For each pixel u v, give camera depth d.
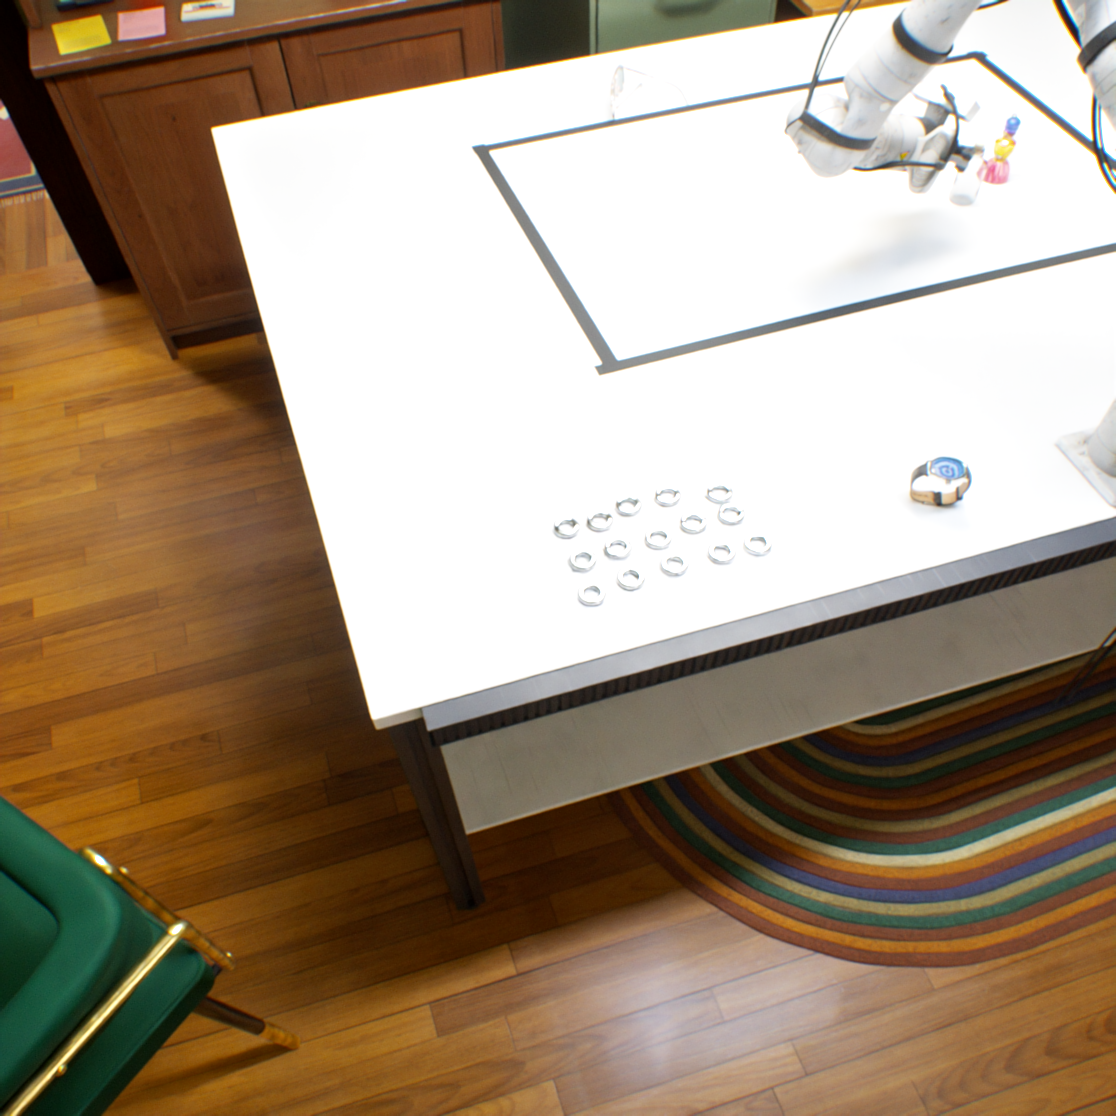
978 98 1.719
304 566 2.149
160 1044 1.218
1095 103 1.043
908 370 1.324
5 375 2.553
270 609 2.086
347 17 1.988
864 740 1.850
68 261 2.831
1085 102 1.701
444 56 2.133
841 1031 1.563
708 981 1.615
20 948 1.221
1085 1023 1.552
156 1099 1.542
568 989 1.617
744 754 1.845
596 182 1.608
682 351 1.364
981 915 1.654
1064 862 1.702
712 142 1.663
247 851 1.776
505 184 1.614
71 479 2.328
